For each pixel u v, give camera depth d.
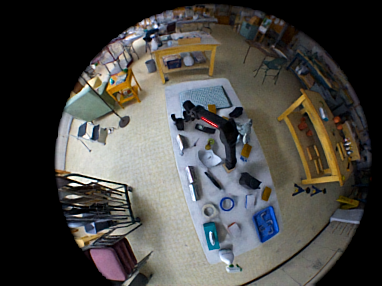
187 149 0.887
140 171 1.480
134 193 1.397
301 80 2.379
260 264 1.359
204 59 1.734
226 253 0.667
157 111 1.722
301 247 1.487
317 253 1.084
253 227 0.813
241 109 0.961
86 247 0.510
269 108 2.048
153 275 1.112
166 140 1.631
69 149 1.289
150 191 1.441
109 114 1.596
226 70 2.181
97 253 0.517
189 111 0.646
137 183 1.436
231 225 0.775
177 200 1.468
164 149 1.598
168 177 1.520
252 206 0.822
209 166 0.855
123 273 0.537
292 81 2.561
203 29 2.939
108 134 1.515
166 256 1.245
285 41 3.350
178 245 1.318
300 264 1.090
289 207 1.640
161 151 1.586
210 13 2.859
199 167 0.868
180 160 0.861
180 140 0.833
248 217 0.827
